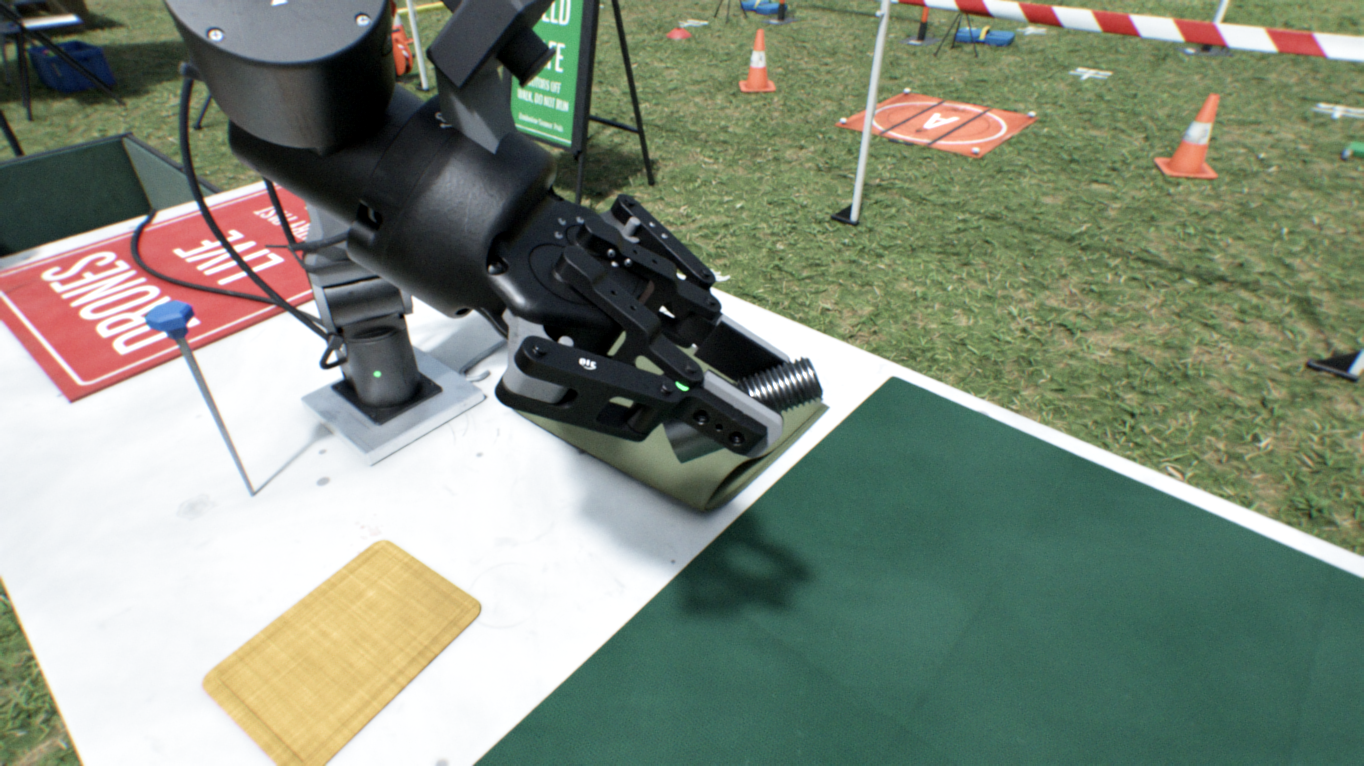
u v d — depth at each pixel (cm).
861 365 83.0
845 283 246.1
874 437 72.9
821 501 66.0
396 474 70.1
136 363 85.2
